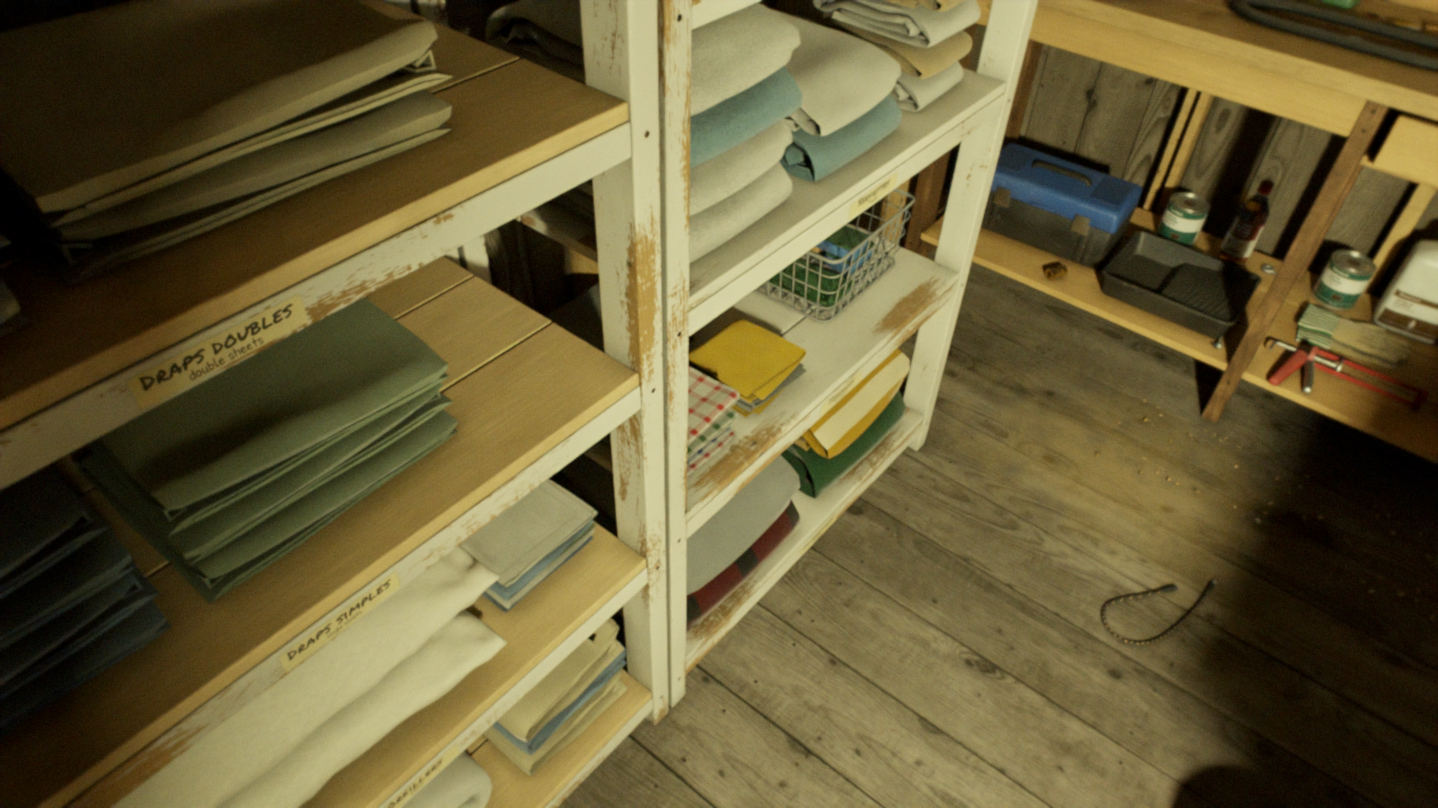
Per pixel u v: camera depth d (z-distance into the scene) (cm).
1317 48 180.2
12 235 68.2
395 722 108.7
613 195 95.6
